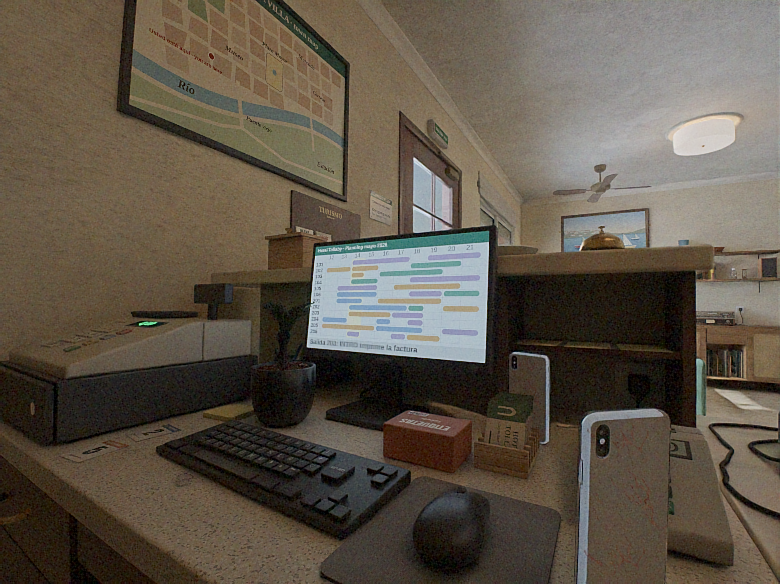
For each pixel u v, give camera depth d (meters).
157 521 0.355
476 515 0.312
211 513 0.373
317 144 1.624
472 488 0.427
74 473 0.448
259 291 1.354
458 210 3.265
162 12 1.030
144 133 1.002
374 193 2.042
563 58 2.426
